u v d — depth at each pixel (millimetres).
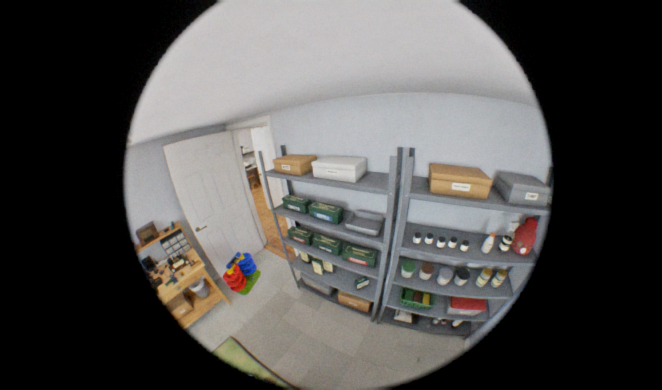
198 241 1515
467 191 622
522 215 640
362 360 934
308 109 1161
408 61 345
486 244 658
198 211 1513
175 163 1223
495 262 582
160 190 1158
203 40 140
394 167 719
